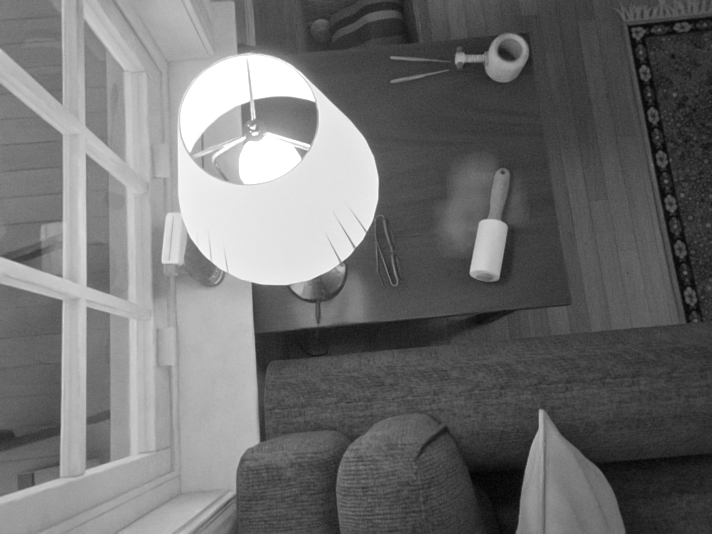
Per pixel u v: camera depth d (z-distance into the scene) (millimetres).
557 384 965
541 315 1657
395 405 959
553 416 955
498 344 1040
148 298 925
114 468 735
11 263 562
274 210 478
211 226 524
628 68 1801
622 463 1152
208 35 1088
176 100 1098
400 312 1059
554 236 1084
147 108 988
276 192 459
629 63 1799
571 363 985
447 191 1103
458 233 1087
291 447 811
